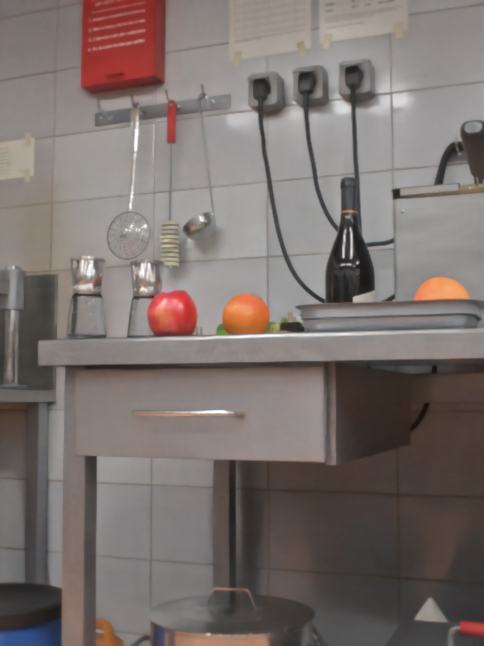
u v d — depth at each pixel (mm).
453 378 1732
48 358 1325
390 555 1854
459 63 1888
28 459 2134
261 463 1977
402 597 1837
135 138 2110
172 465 2058
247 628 1309
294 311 1979
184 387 1271
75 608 1313
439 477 1831
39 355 1332
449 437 1830
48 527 2167
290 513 1943
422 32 1924
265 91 1972
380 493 1875
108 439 1310
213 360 1225
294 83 1971
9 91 2326
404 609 1833
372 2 1972
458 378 1728
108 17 2158
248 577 1966
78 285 1372
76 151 2231
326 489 1918
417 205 1395
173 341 1251
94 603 1339
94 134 2215
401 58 1937
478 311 1181
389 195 1921
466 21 1890
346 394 1266
